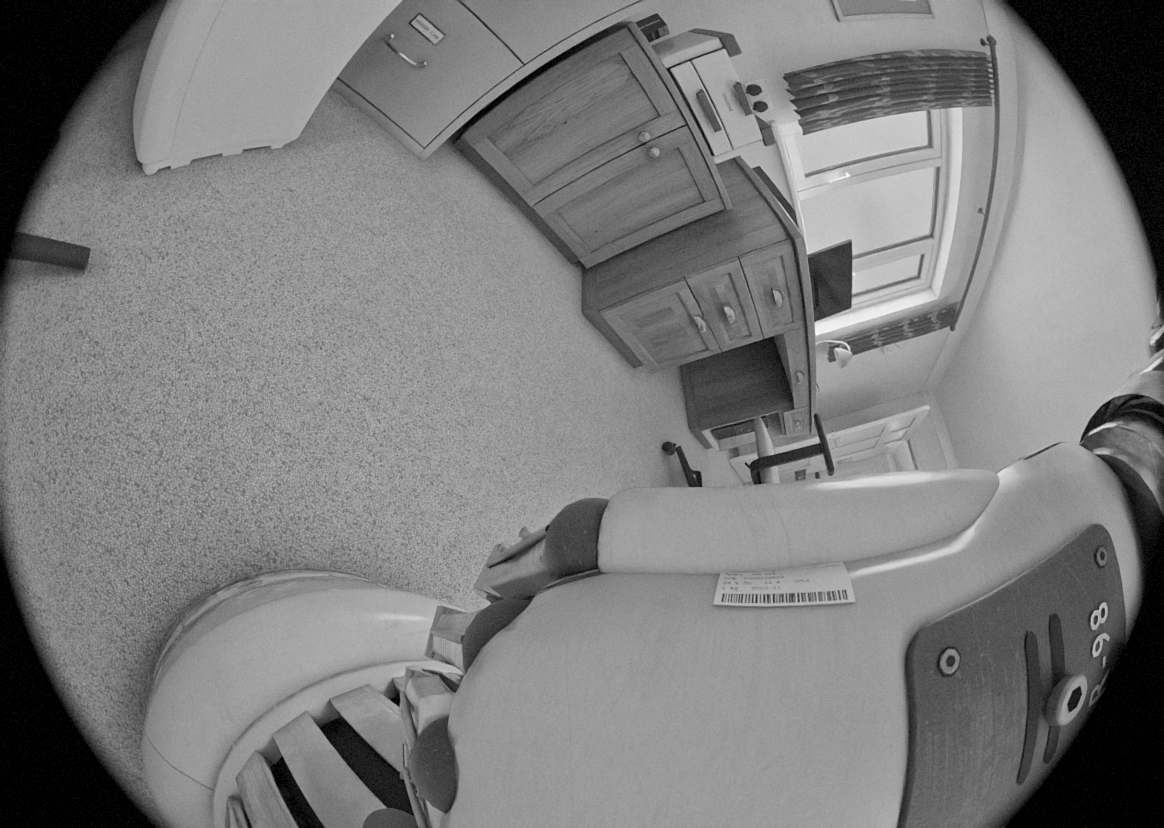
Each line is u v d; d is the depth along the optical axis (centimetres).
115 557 11.1
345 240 47.6
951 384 210.9
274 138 31.6
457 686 6.6
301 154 39.0
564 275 115.0
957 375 196.2
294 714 10.8
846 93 67.9
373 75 43.6
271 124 28.2
